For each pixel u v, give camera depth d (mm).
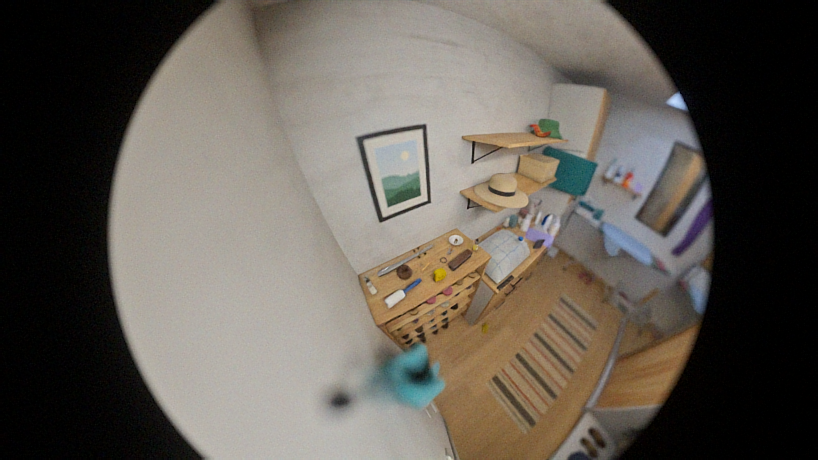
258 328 95
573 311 1399
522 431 700
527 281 1896
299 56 276
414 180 747
